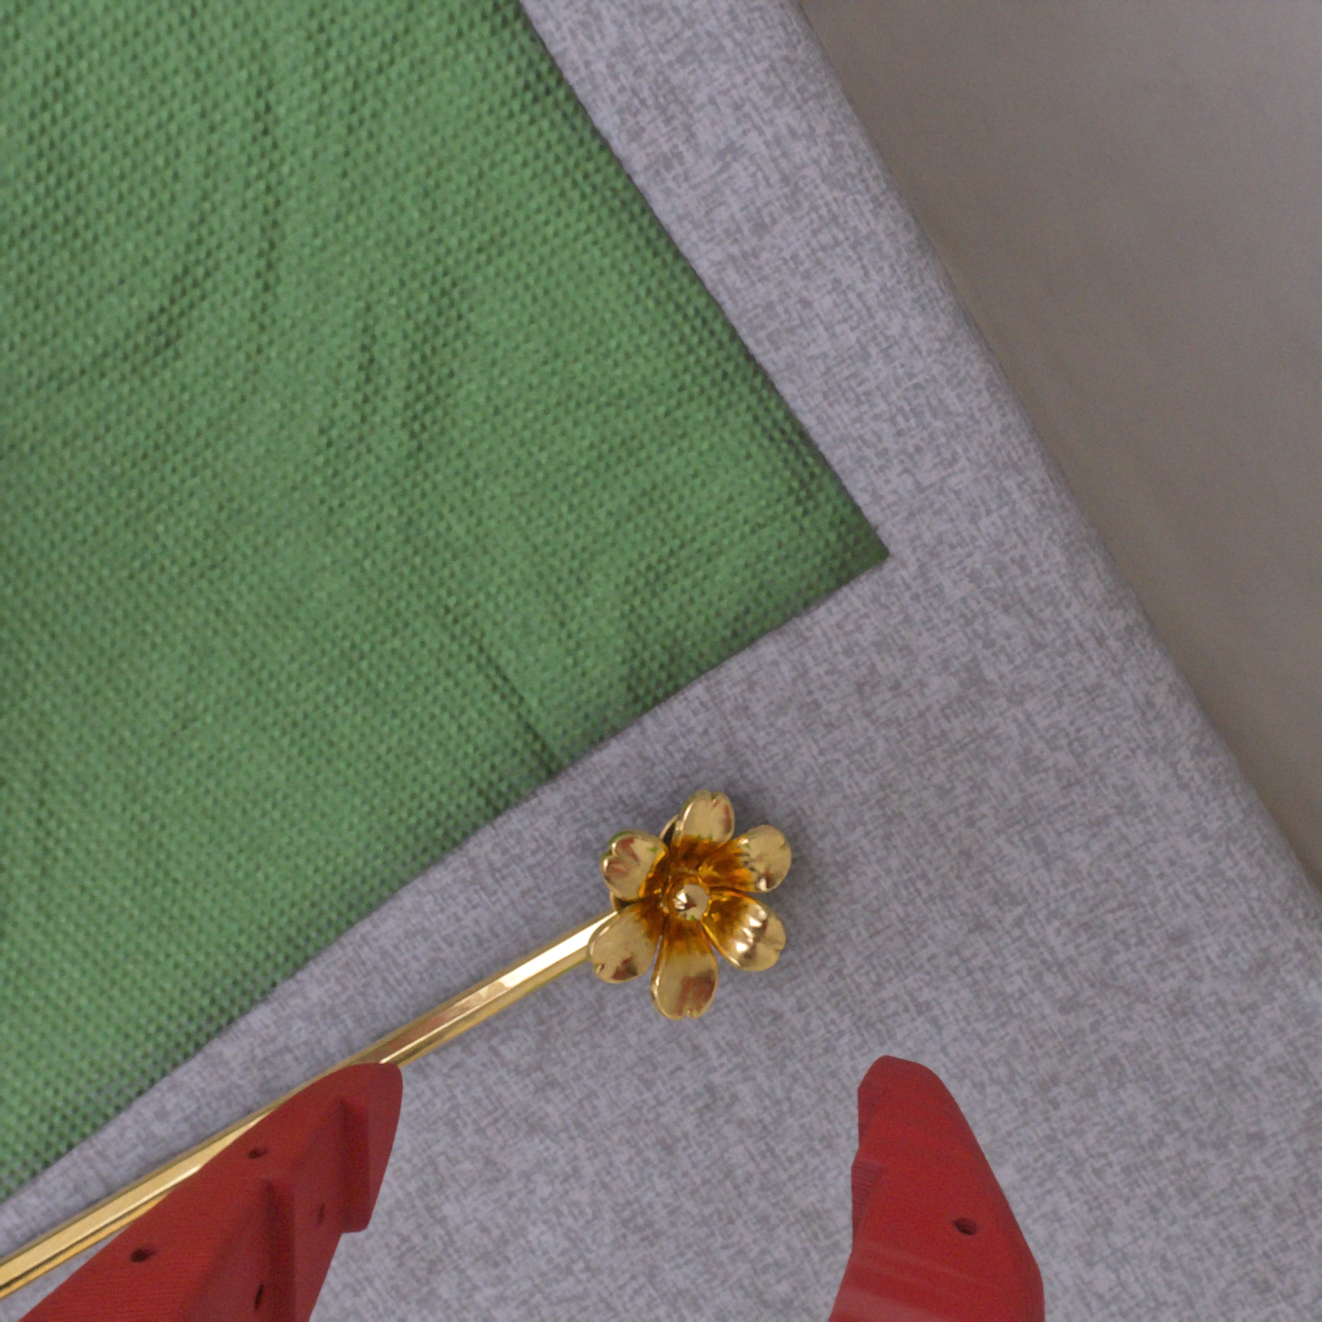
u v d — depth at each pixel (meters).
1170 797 0.143
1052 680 0.139
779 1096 0.147
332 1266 0.148
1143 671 0.141
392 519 0.132
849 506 0.134
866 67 0.558
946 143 0.508
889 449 0.134
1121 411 0.497
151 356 0.128
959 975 0.145
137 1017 0.140
